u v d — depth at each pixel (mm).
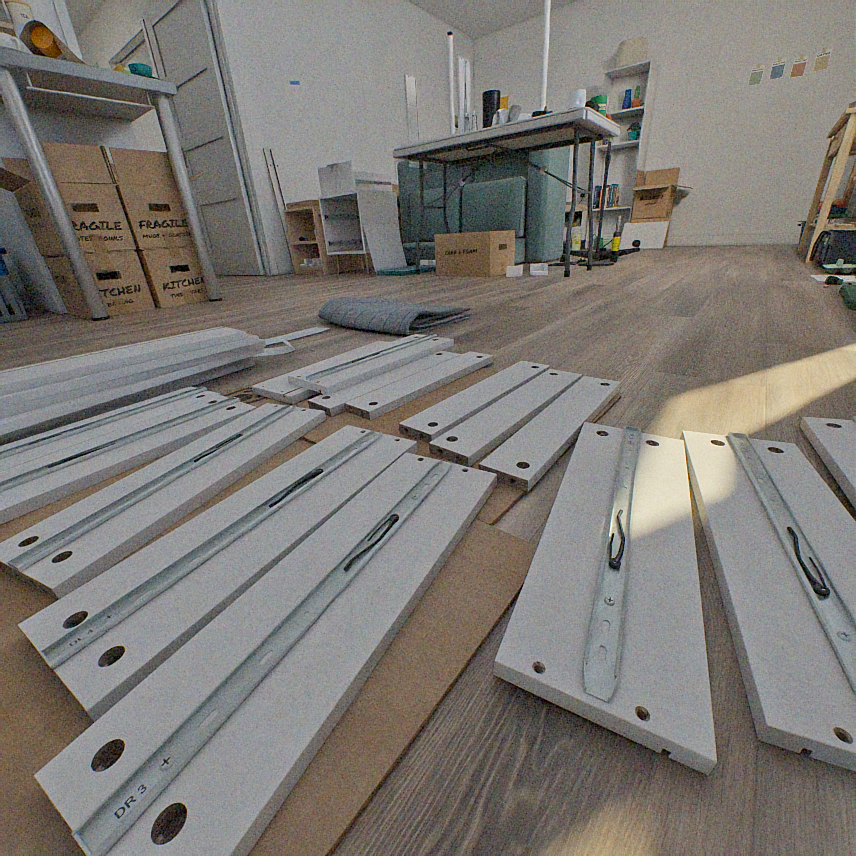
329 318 1249
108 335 1348
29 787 199
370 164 3969
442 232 3367
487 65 4743
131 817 172
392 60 3882
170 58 3101
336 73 3453
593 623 249
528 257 3069
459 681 244
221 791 183
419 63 4158
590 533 329
